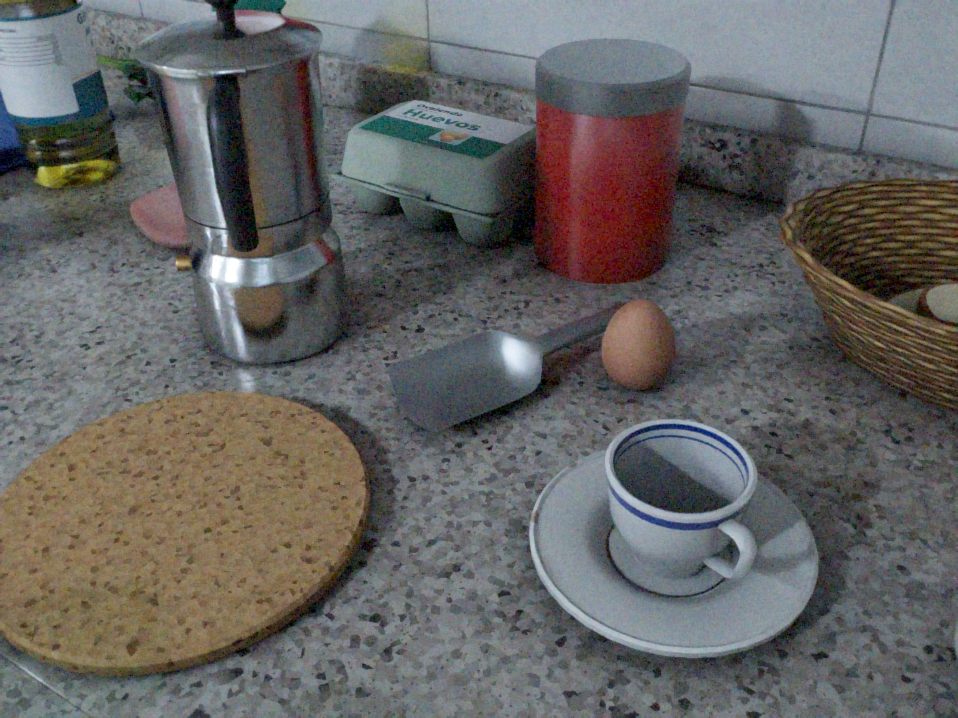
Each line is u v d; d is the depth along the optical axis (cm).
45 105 75.6
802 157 72.3
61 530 45.0
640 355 52.0
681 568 41.2
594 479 46.7
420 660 39.6
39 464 49.0
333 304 58.1
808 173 72.6
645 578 42.4
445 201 68.1
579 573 41.7
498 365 56.1
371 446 51.3
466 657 39.7
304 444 50.0
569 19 78.7
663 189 62.6
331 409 54.0
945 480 48.2
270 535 44.5
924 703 37.5
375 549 44.9
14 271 68.3
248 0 73.4
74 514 45.9
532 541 43.1
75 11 74.3
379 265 68.0
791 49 70.3
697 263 67.4
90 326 61.9
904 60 66.5
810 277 54.4
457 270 67.2
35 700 38.4
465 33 84.8
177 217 72.6
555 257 65.8
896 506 46.7
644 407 53.7
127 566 43.0
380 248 70.2
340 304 58.9
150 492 47.1
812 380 55.5
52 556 43.6
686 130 76.3
